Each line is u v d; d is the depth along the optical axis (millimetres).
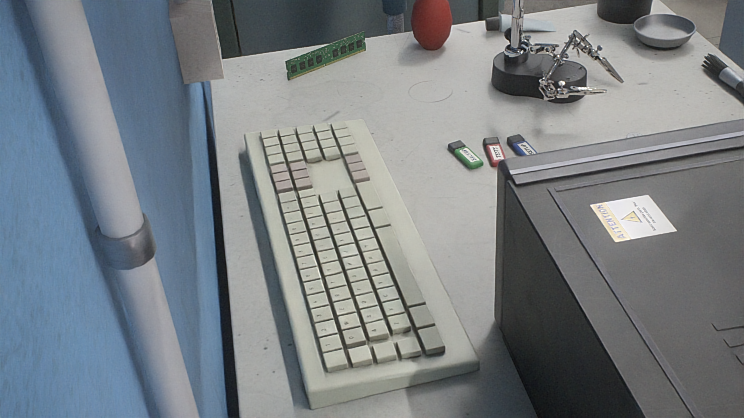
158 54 689
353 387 718
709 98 1080
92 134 285
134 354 369
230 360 891
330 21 1977
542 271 619
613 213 626
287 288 813
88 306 299
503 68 1117
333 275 818
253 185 997
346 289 801
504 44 1239
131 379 353
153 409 393
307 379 720
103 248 314
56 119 300
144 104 546
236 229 932
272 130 1037
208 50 885
